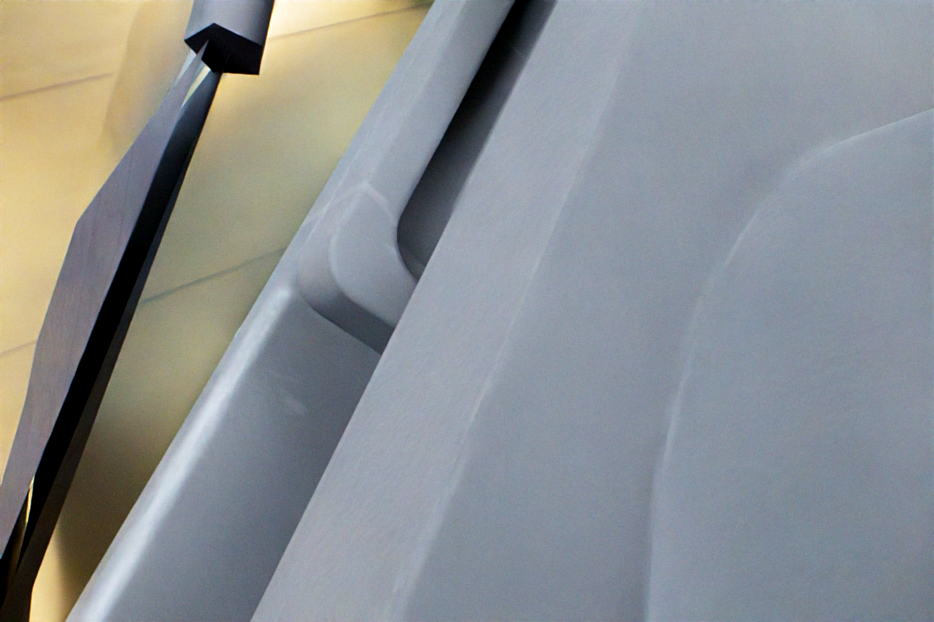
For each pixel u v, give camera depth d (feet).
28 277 0.463
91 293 0.209
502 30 0.181
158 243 0.200
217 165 0.531
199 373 0.489
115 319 0.223
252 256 0.524
